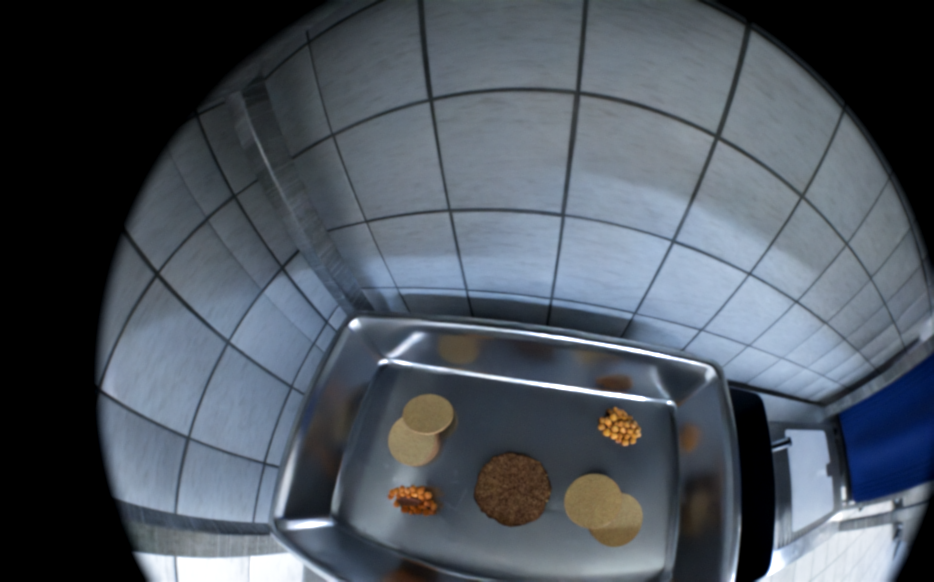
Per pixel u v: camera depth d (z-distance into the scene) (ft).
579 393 1.050
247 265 0.518
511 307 1.350
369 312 0.869
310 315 1.027
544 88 0.351
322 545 0.512
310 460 0.664
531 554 0.731
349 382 0.895
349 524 0.729
